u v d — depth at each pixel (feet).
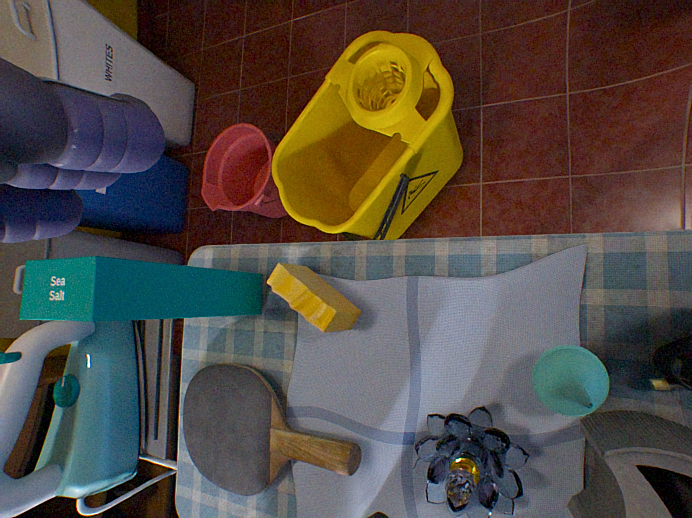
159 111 5.341
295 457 1.344
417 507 1.254
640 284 1.062
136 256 5.026
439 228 4.218
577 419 1.091
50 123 0.207
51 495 1.634
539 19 3.977
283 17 5.377
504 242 1.220
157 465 5.304
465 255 1.265
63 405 1.659
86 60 4.448
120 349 1.793
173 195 5.593
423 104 3.837
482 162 4.094
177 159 5.994
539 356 1.150
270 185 4.298
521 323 1.176
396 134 4.461
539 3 3.988
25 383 1.524
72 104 0.216
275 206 4.685
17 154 0.206
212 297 1.331
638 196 3.488
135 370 1.833
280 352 1.525
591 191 3.648
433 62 2.916
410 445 1.284
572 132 3.757
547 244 1.169
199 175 5.767
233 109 5.602
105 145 0.234
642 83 3.566
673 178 3.406
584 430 1.033
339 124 3.739
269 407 1.447
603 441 0.929
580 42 3.798
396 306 1.344
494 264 1.226
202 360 1.685
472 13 4.268
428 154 3.304
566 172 3.752
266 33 5.478
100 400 1.688
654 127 3.494
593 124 3.686
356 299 1.407
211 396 1.597
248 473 1.476
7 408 1.499
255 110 5.429
